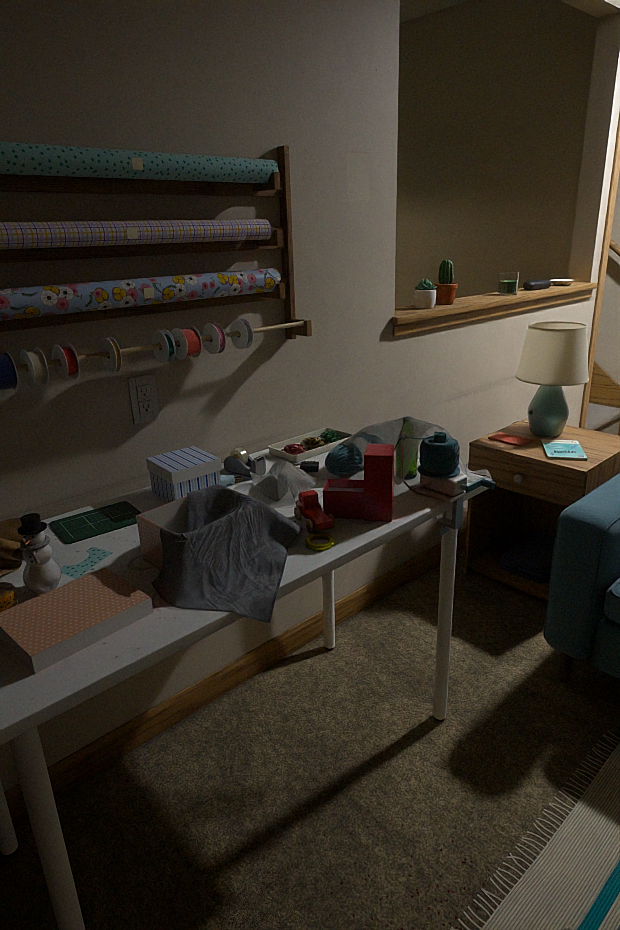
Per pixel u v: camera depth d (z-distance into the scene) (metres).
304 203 1.685
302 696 1.892
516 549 2.467
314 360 1.852
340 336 1.904
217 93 1.433
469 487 1.381
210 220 1.421
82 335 1.351
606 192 2.893
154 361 1.486
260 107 1.520
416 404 2.260
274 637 2.025
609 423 3.979
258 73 1.494
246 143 1.517
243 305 1.626
